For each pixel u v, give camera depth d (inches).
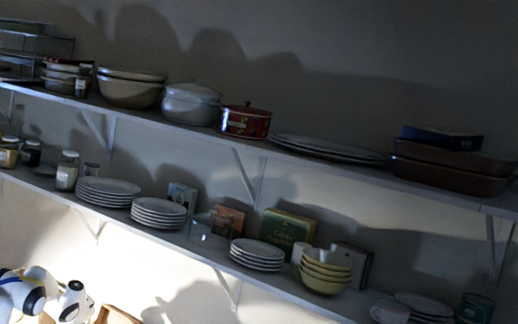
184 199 100.31
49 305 100.65
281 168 91.77
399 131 80.68
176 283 105.45
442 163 67.96
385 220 82.11
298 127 89.84
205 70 100.44
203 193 101.22
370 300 79.12
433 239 78.38
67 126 123.13
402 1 80.19
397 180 69.84
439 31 77.42
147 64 108.68
